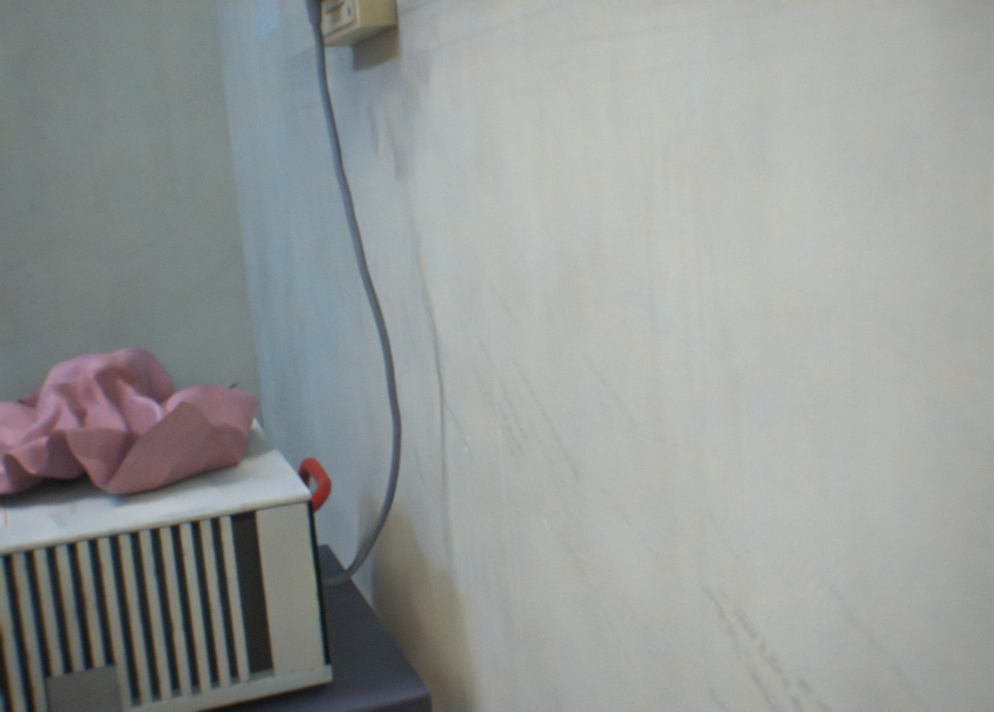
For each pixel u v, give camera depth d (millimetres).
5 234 1570
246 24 1379
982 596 319
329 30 840
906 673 355
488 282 674
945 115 308
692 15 422
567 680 637
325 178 1067
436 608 888
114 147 1599
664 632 512
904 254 330
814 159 365
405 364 880
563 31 530
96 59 1578
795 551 404
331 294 1111
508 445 679
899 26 320
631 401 513
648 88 461
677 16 432
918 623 346
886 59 327
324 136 1047
